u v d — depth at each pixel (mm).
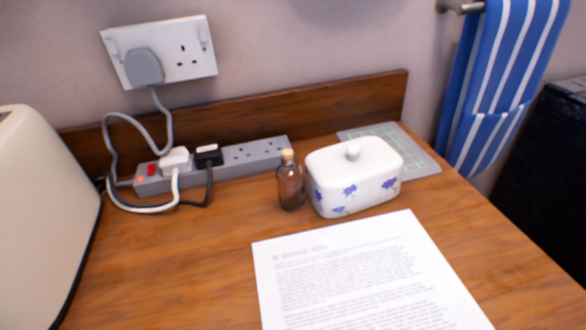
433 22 550
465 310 325
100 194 526
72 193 410
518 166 787
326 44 527
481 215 427
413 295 343
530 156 748
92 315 353
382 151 450
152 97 459
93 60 453
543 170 722
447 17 551
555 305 322
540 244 769
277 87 552
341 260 386
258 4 463
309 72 550
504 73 561
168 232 446
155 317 345
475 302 331
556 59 673
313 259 391
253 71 524
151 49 429
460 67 579
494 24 489
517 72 566
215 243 424
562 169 677
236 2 455
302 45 518
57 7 405
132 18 434
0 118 357
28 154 344
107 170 546
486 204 442
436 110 676
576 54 679
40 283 321
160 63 438
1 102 456
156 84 463
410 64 591
